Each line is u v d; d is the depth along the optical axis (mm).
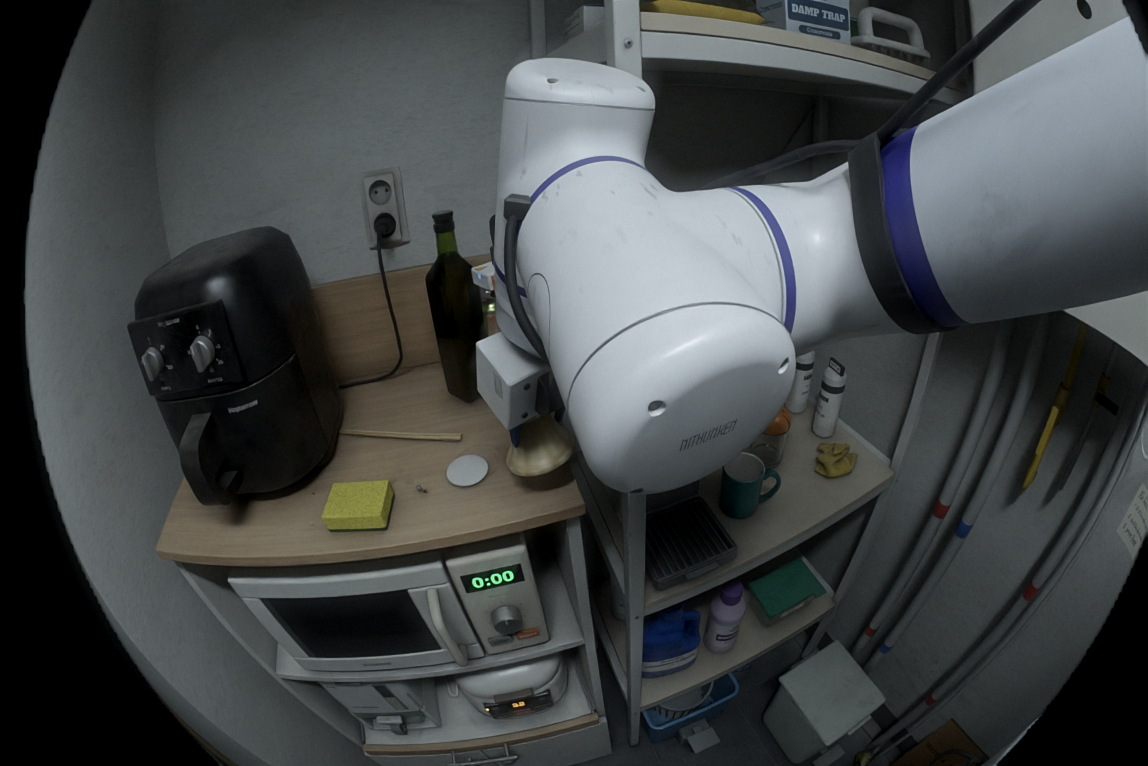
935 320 177
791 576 1010
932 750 509
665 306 157
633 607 605
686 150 845
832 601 988
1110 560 234
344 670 484
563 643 605
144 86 402
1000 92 118
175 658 228
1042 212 101
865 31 513
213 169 546
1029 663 357
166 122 473
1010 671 408
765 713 928
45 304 155
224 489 356
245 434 392
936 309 169
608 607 1071
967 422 679
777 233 208
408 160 680
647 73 740
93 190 289
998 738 286
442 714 710
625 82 263
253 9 487
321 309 671
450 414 636
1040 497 483
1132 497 229
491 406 390
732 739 905
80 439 211
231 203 579
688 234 192
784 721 820
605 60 380
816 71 422
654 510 767
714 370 147
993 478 548
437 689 772
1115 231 71
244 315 381
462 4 625
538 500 484
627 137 255
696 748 817
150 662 143
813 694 779
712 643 904
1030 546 483
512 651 588
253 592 390
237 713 299
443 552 503
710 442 179
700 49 373
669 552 679
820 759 737
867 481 792
